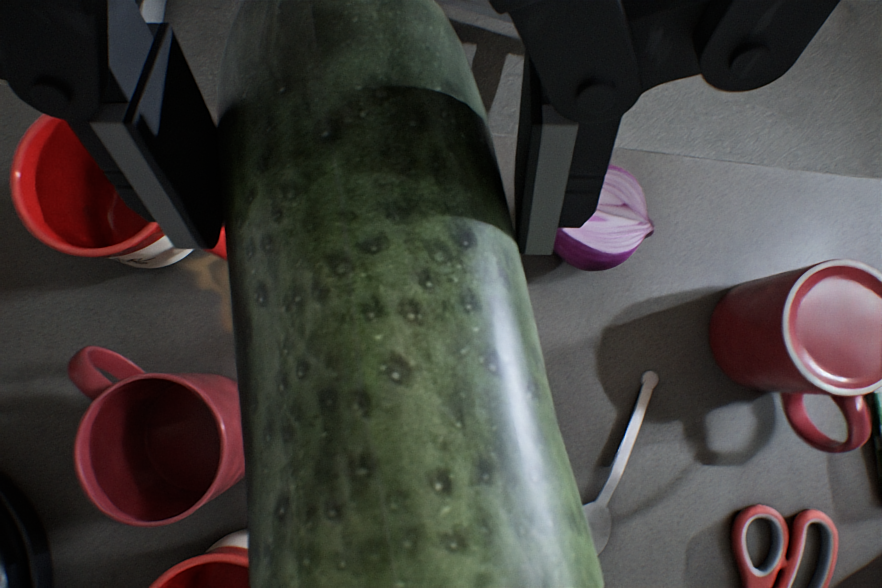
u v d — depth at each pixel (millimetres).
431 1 123
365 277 97
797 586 464
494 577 84
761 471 472
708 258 489
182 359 455
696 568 461
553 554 90
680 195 493
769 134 1471
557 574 89
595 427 468
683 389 476
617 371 474
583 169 109
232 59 119
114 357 424
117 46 95
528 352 106
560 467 101
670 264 486
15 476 439
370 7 112
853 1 1526
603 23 78
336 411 91
